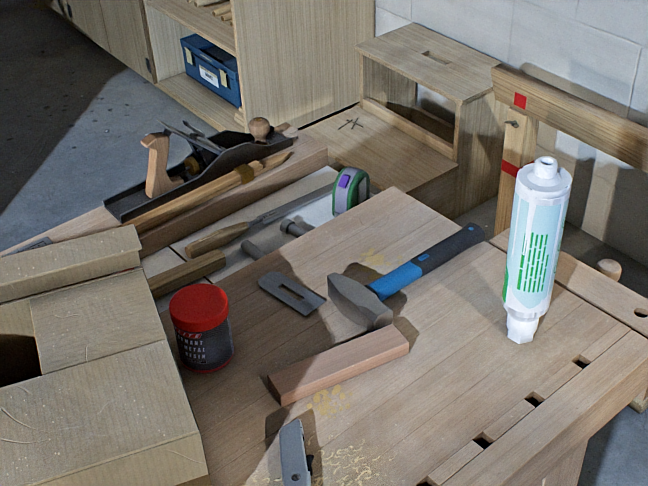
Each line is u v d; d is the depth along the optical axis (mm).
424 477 980
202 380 1110
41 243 1350
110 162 3152
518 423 1036
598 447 2068
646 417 2134
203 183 1456
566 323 1167
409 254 1296
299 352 1143
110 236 943
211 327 1069
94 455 816
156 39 3333
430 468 989
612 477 2000
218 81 3245
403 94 3034
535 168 981
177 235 1400
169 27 3344
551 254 1028
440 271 1262
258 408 1070
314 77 3068
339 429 1039
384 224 1356
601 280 1233
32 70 3764
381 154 2705
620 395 1109
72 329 960
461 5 2743
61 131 3341
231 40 2917
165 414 852
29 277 897
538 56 2574
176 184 1443
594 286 1224
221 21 3042
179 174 1482
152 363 908
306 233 1346
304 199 1470
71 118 3418
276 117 3045
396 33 2866
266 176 1476
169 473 857
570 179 984
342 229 1350
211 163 1450
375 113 2888
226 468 1000
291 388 1064
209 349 1091
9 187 3047
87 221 1393
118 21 3454
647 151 1965
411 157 2685
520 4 2544
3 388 887
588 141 2094
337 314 1198
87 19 3724
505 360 1118
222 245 1378
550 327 1162
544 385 1082
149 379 890
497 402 1063
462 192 2756
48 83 3662
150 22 3280
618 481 1991
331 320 1189
